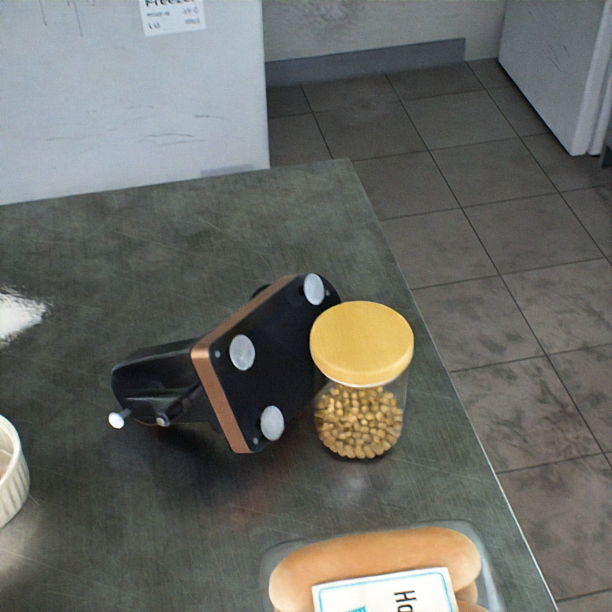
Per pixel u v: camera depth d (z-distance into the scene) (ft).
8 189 7.855
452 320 7.411
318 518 2.618
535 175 8.863
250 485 2.703
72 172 7.883
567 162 9.016
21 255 3.476
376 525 2.600
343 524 2.603
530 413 6.696
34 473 2.740
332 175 3.847
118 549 2.550
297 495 2.676
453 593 2.118
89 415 2.902
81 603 2.434
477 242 8.131
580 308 7.503
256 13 7.289
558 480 6.265
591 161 9.024
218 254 3.476
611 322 7.382
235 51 7.458
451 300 7.584
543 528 5.990
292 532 2.585
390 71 10.306
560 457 6.406
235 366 2.559
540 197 8.606
